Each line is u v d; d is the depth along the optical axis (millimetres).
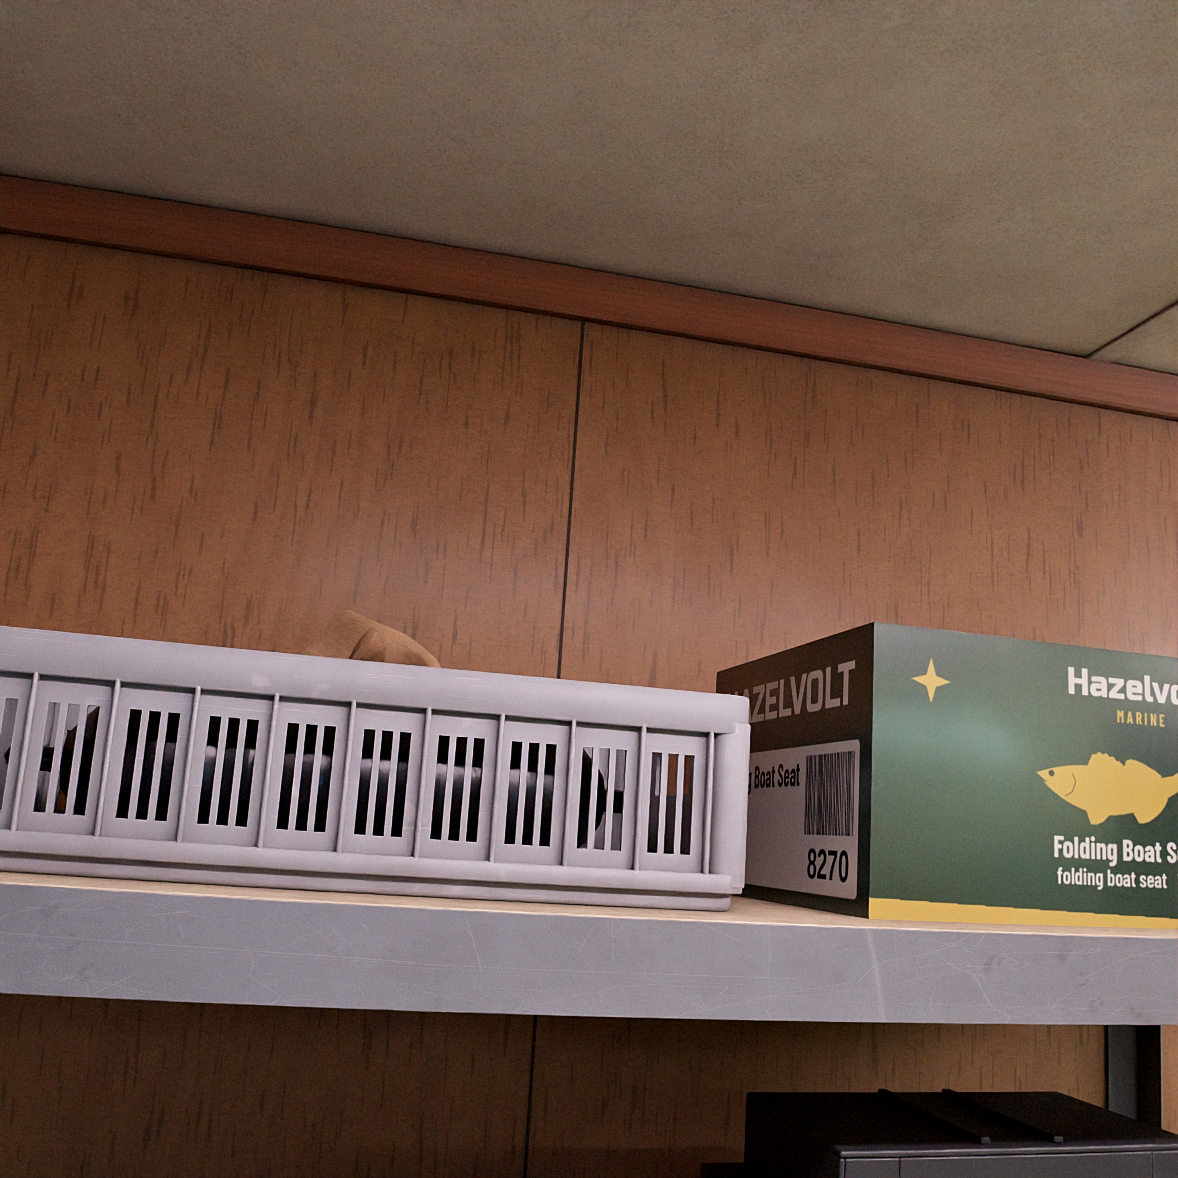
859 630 815
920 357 1268
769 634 1182
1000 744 805
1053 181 984
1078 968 707
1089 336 1273
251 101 944
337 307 1139
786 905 866
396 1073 1021
